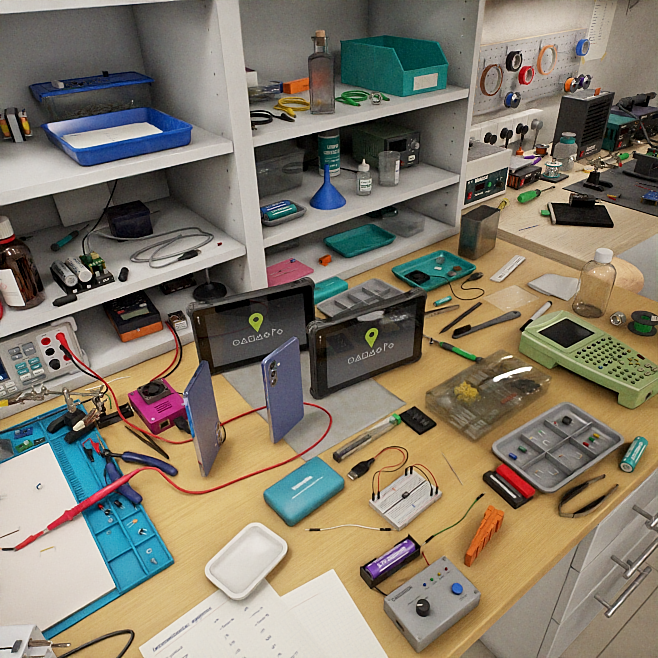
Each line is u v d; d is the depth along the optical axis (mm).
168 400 887
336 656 581
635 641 1301
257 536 701
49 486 772
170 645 595
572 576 979
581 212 1492
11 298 861
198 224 1138
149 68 1109
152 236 1087
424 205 1476
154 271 972
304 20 1295
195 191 1149
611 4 2021
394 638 595
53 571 664
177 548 693
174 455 823
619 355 915
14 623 614
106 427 877
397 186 1286
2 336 847
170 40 989
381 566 644
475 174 1521
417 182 1304
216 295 1144
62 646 540
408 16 1293
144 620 619
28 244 1081
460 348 1021
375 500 734
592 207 1519
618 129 1896
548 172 1731
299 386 835
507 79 1823
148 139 875
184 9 907
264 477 783
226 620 616
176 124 953
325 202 1181
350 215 1179
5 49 978
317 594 638
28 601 634
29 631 536
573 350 933
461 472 780
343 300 1169
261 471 789
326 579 653
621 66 2241
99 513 737
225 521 724
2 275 838
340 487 751
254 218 1030
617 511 928
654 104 2545
